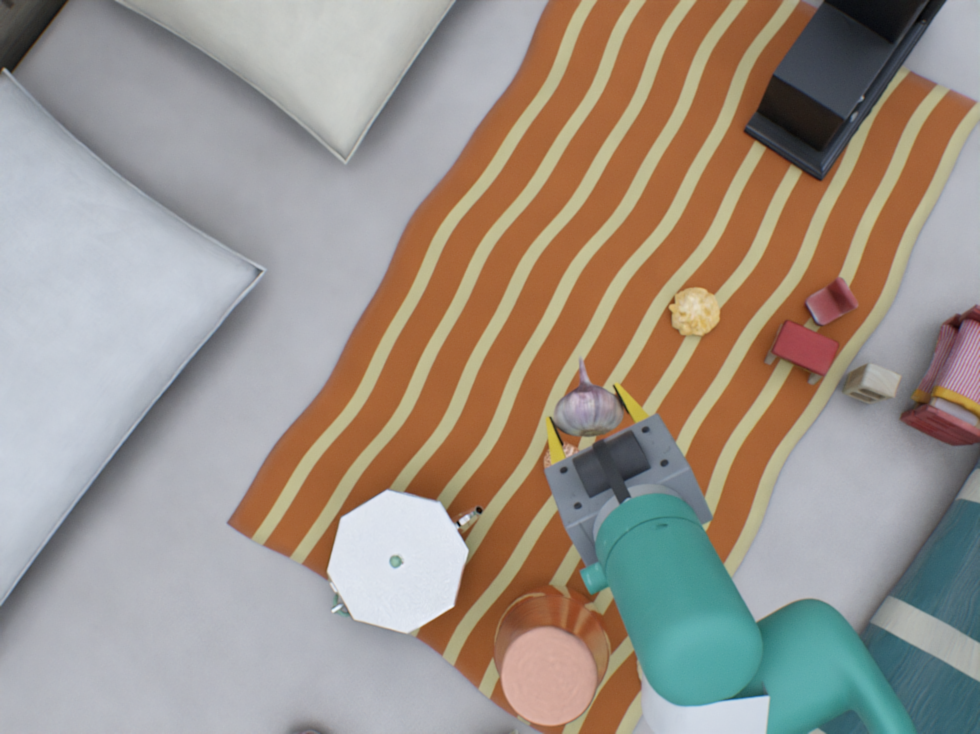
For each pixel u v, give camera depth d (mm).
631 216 1116
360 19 1051
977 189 1096
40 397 1006
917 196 1096
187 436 1119
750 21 1137
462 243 1126
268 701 1073
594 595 1063
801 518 1061
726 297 1097
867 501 1059
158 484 1114
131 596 1099
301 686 1073
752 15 1138
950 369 994
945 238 1091
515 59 1153
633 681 1048
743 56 1132
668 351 1093
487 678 1059
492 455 1091
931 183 1097
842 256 1094
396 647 1073
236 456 1112
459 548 1018
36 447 1009
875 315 1082
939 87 1111
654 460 712
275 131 1162
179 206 1157
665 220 1113
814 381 1062
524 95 1144
